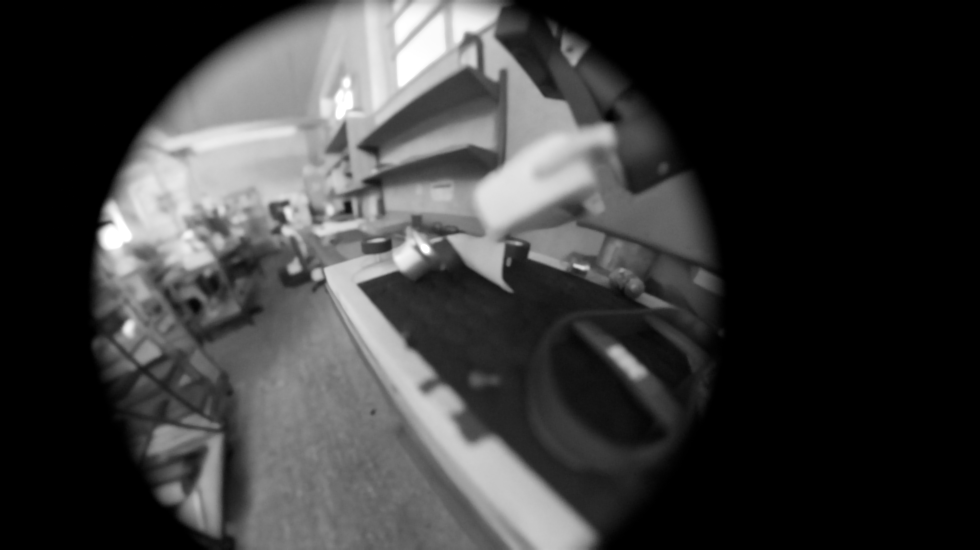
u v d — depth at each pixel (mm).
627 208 194
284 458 709
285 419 904
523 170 78
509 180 86
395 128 914
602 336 97
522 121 492
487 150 566
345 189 1738
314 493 586
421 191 1180
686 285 256
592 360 108
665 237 149
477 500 78
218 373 911
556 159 59
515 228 113
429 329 160
